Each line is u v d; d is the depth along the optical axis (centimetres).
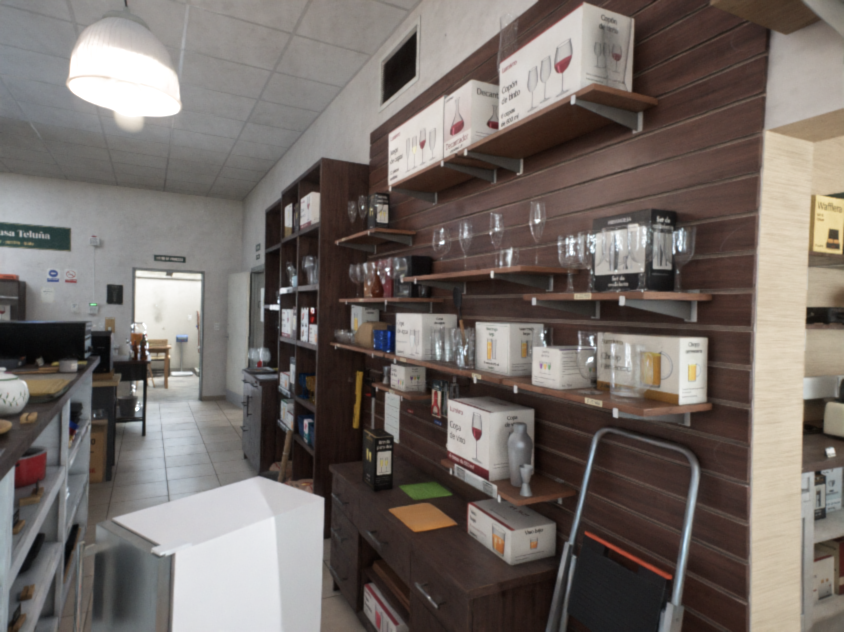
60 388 207.9
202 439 610.9
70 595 285.8
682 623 147.6
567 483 188.9
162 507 179.8
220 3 309.0
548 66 164.6
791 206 137.3
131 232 802.7
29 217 748.4
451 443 213.1
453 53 266.8
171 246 827.0
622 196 167.3
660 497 153.6
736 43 136.9
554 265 194.5
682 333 147.9
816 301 342.9
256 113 478.2
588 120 168.8
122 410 622.4
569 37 156.5
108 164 674.5
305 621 185.8
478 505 204.8
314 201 372.6
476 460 196.6
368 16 316.4
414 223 298.6
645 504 158.1
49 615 256.9
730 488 135.8
